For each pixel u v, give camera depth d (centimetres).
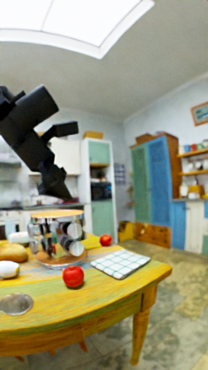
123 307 36.0
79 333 26.2
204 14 45.4
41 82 196.2
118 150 372.4
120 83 221.8
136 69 181.9
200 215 167.5
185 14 57.7
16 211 194.3
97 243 75.6
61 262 49.2
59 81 203.3
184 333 59.1
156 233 247.4
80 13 88.0
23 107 18.0
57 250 49.2
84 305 27.8
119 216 365.5
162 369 34.8
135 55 150.1
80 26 112.1
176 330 64.5
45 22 93.0
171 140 227.4
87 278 40.7
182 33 90.7
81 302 28.9
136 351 41.5
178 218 200.3
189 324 66.0
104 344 62.8
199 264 152.4
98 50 156.8
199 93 183.7
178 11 56.8
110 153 290.7
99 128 344.9
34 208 210.6
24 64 143.3
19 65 141.9
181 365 33.3
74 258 53.0
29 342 19.3
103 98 271.1
